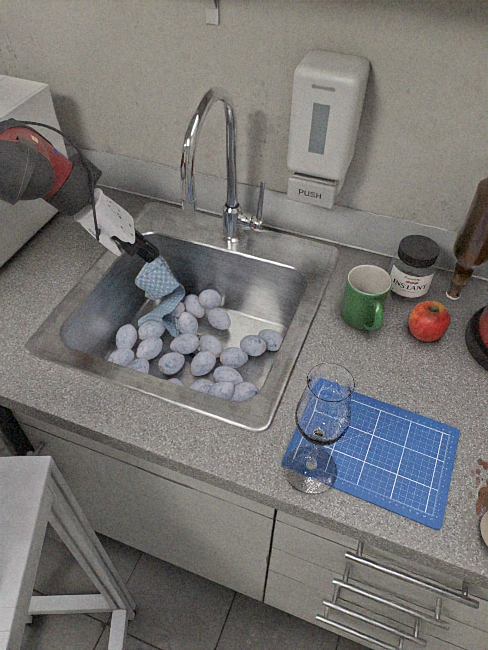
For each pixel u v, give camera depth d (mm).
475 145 890
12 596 664
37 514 735
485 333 901
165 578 1519
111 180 1250
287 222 1145
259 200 1044
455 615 926
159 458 808
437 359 925
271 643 1412
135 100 1075
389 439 815
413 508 742
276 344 1119
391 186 1001
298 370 906
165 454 798
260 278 1131
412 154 942
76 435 982
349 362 919
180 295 1189
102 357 1126
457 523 732
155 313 1150
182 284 1234
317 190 949
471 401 867
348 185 1034
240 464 788
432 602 922
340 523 734
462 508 746
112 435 819
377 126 929
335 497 755
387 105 897
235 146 975
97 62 1045
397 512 738
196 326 1150
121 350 1092
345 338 955
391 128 922
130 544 1418
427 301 937
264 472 780
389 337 958
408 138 924
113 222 959
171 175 1171
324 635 1426
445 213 1000
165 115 1074
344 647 1407
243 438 818
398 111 897
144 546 1379
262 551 1062
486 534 698
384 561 874
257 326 1199
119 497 1157
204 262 1160
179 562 1363
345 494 758
